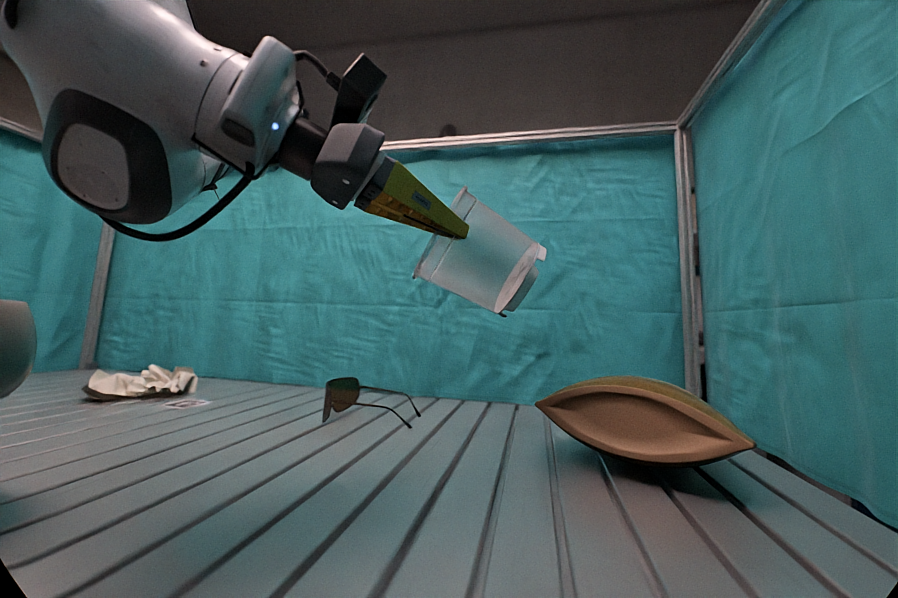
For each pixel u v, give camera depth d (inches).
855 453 14.47
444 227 14.46
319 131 12.49
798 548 10.98
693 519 12.64
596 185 31.27
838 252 15.25
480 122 75.42
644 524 11.98
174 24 10.40
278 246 37.18
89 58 9.61
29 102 96.76
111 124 10.29
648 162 30.57
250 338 36.73
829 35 15.56
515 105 74.60
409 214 14.15
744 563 10.18
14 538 9.84
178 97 10.38
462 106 76.63
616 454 15.54
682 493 14.38
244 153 11.12
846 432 14.90
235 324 36.98
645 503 13.43
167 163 11.47
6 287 33.96
